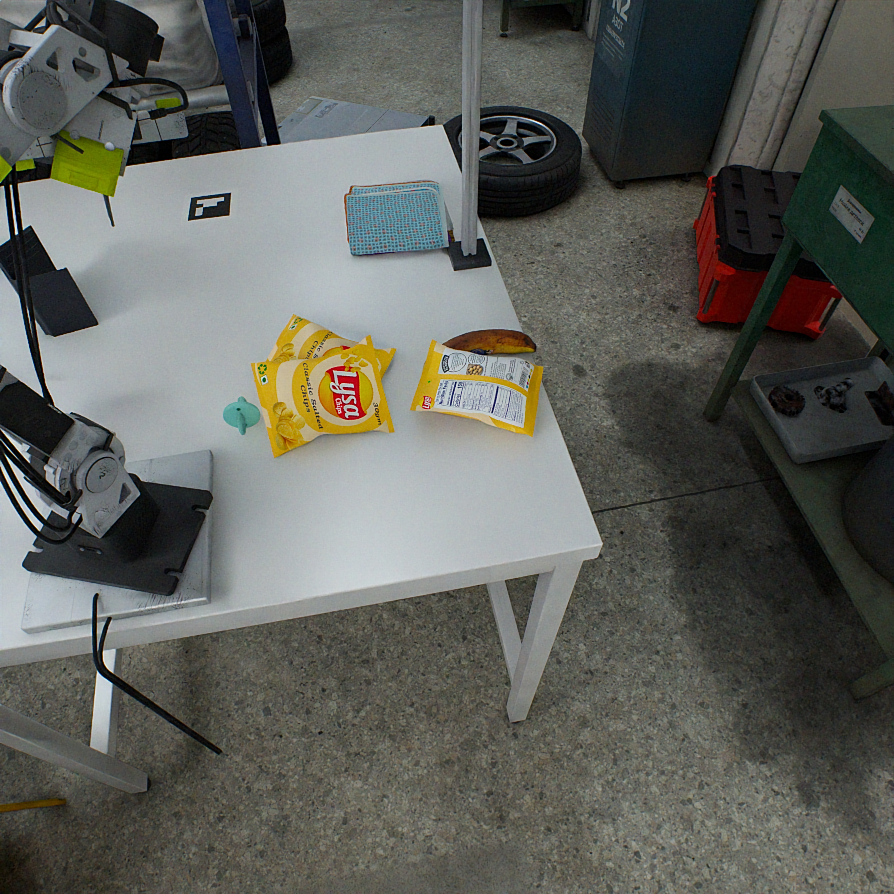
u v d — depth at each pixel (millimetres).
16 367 903
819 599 1557
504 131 2574
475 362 824
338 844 1276
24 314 585
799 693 1426
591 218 2486
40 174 1497
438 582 718
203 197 1139
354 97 3119
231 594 693
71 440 566
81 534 646
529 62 3314
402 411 837
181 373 886
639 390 1965
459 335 877
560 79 3192
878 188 1101
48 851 1268
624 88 2279
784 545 1646
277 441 793
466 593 1593
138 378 883
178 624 684
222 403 852
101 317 959
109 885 1233
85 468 590
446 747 1383
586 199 2562
